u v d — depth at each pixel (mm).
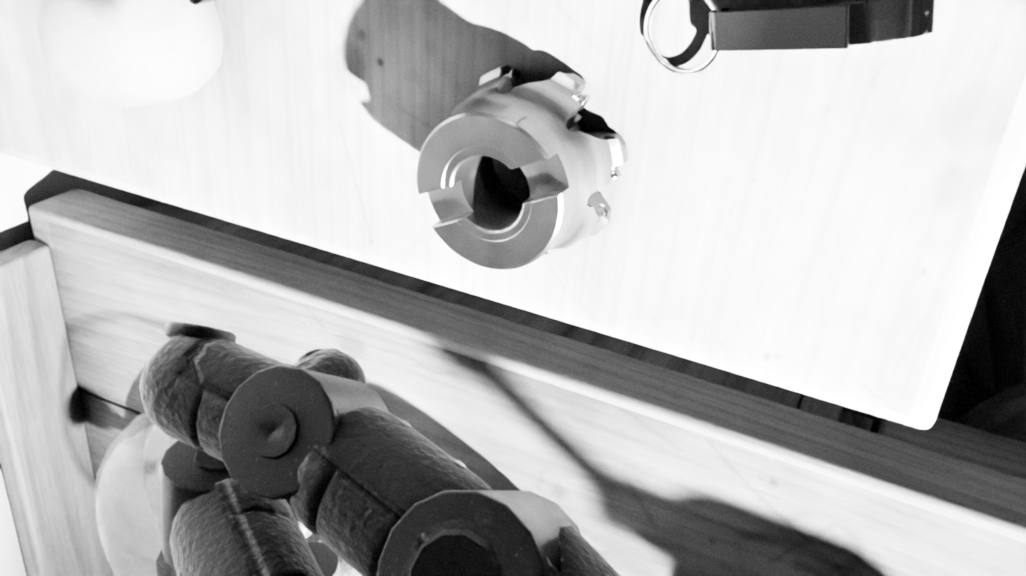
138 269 531
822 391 350
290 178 425
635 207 353
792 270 336
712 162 332
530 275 388
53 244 555
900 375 334
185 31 363
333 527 128
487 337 455
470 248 339
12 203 557
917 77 292
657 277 361
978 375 1024
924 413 336
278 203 434
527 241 327
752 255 340
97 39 351
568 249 374
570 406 433
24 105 484
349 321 474
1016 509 370
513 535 117
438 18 357
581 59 338
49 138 486
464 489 127
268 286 491
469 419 465
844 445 397
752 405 418
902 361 332
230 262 506
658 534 441
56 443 600
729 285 349
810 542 404
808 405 474
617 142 336
